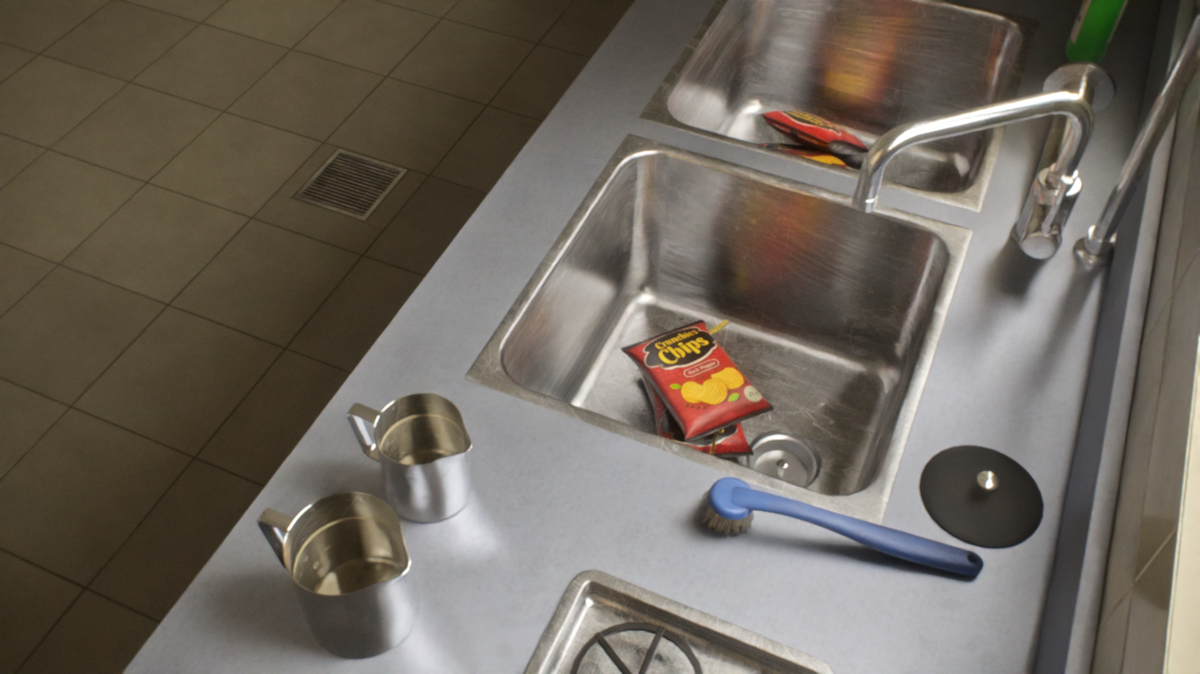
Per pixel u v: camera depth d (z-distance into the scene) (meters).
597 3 3.171
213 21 3.105
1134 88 1.422
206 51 3.009
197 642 0.917
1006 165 1.321
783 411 1.388
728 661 0.929
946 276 1.198
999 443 1.052
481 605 0.939
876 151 1.044
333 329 2.342
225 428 2.169
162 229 2.544
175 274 2.449
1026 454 1.044
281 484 1.020
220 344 2.313
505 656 0.909
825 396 1.404
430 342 1.135
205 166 2.692
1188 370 0.810
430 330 1.146
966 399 1.087
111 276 2.444
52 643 1.872
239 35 3.060
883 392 1.401
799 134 1.593
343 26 3.091
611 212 1.337
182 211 2.585
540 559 0.968
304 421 2.181
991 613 0.935
